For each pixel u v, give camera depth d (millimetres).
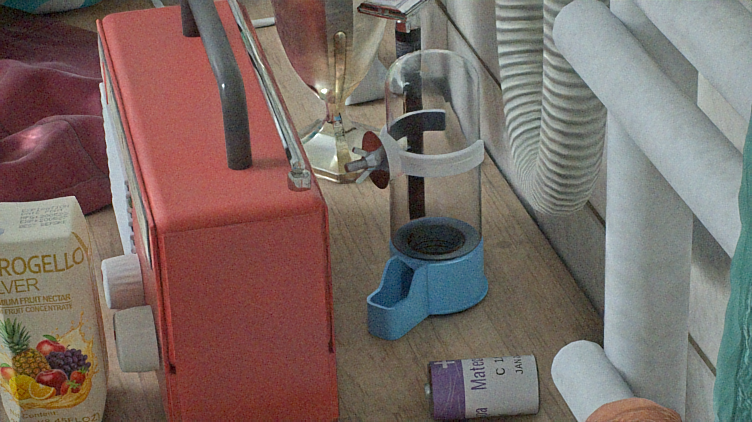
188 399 928
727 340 591
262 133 950
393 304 1040
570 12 719
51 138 1152
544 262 1076
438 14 1249
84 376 946
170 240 889
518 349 1009
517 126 908
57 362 940
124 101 989
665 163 642
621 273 760
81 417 957
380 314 1015
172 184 913
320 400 943
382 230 1110
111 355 1018
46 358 939
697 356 924
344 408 973
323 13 1110
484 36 1160
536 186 853
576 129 809
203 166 925
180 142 946
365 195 1143
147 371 944
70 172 1150
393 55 1291
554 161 825
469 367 951
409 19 1061
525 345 1012
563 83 797
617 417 735
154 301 927
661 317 765
